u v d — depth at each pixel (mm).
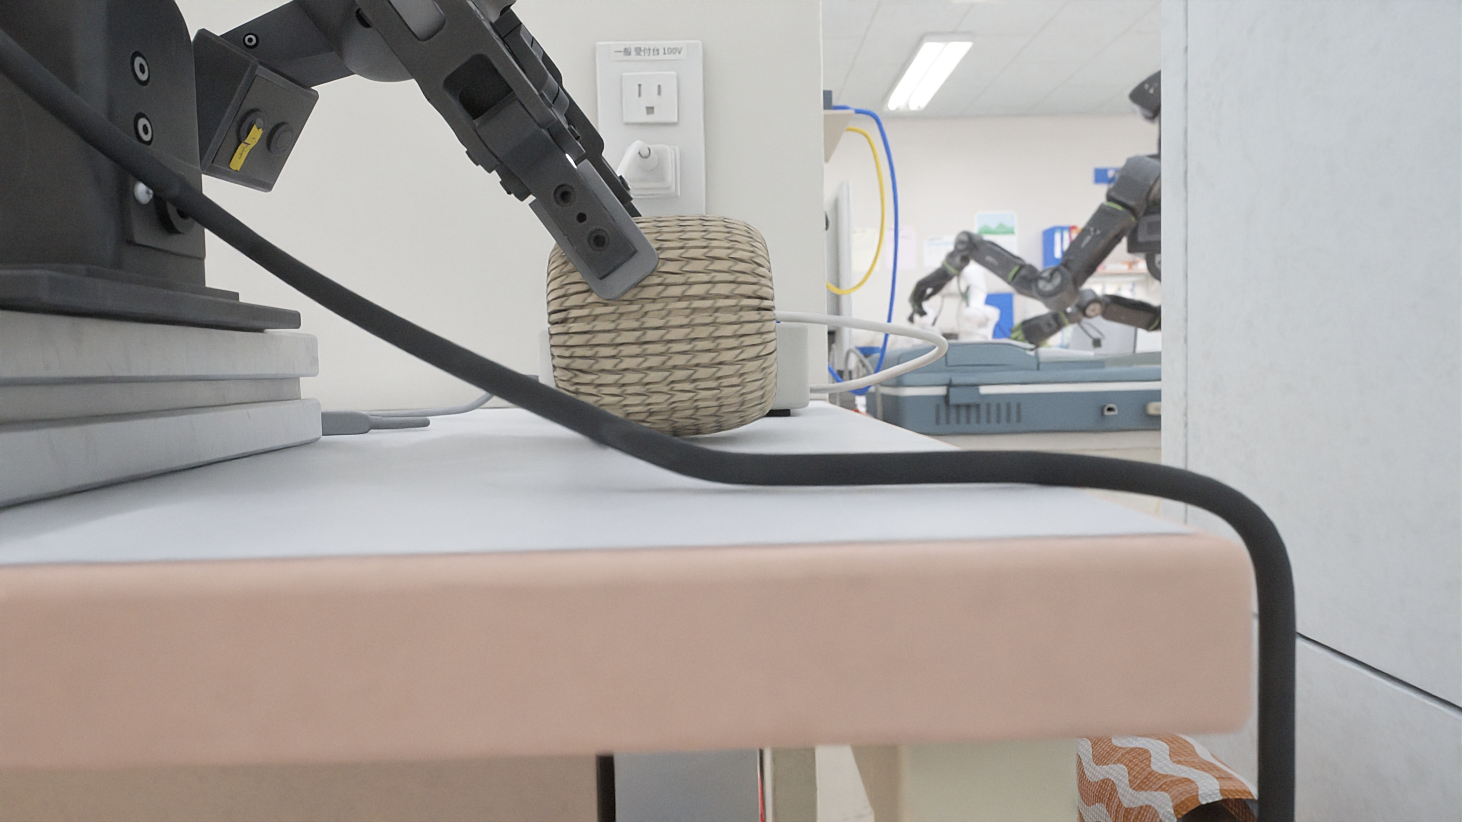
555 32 608
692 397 291
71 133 212
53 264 200
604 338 281
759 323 286
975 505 156
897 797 151
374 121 609
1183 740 267
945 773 149
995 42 4932
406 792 675
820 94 614
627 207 352
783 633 122
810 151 615
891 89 5708
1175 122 494
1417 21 322
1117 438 1318
